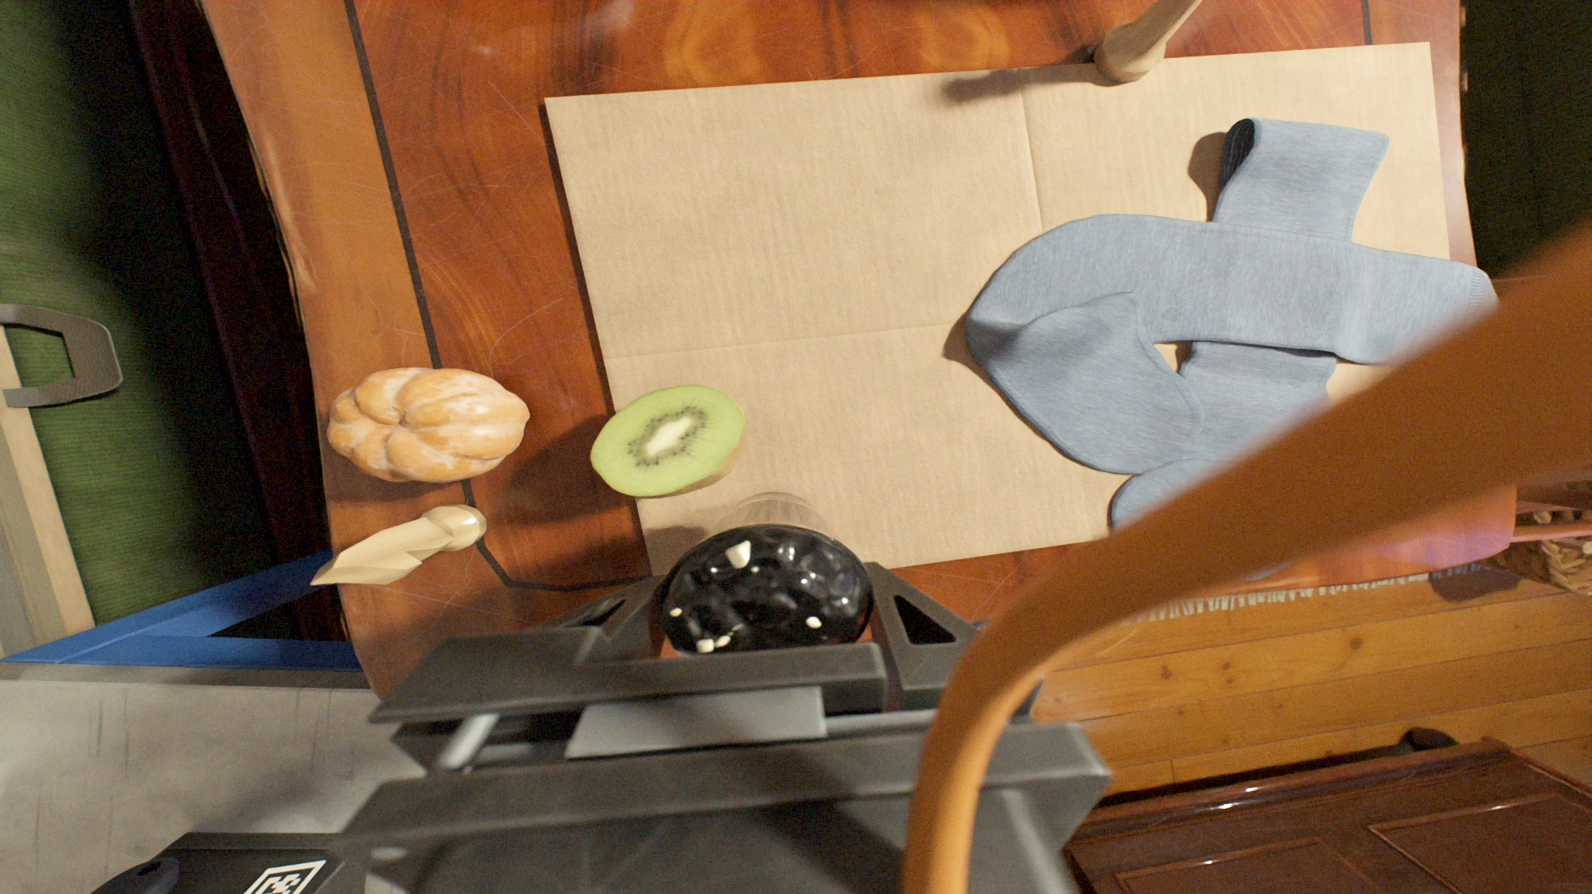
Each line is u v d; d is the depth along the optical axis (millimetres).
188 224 490
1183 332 190
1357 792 712
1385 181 197
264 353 533
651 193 174
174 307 463
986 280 186
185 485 445
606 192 173
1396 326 198
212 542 456
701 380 179
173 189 487
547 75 172
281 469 530
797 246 179
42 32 408
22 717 210
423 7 168
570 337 178
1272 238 190
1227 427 191
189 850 211
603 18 173
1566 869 585
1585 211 327
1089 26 187
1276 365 192
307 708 219
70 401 383
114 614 389
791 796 54
